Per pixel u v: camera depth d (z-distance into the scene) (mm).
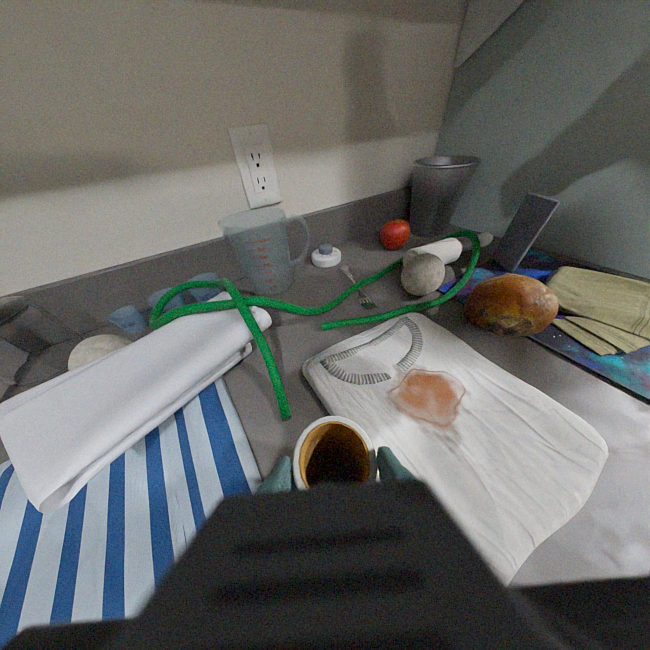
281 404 228
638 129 308
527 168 419
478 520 154
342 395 229
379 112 422
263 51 295
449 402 210
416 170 460
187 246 378
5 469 214
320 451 157
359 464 147
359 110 401
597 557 144
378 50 362
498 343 280
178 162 316
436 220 496
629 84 300
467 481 169
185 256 377
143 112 272
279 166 386
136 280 360
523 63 371
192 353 214
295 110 351
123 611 140
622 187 338
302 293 400
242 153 344
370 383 235
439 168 419
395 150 488
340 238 532
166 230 355
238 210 394
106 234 321
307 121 369
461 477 171
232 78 295
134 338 346
